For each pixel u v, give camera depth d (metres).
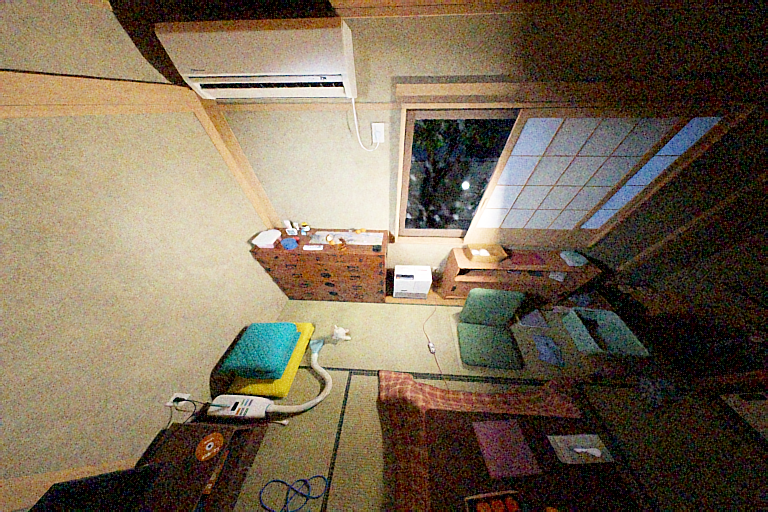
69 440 0.775
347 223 1.892
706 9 0.838
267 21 0.821
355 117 1.188
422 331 1.999
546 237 1.848
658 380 1.602
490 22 0.896
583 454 0.998
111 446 0.895
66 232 0.740
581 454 0.998
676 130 1.146
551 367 1.719
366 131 1.268
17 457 0.667
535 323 2.012
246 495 1.166
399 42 0.959
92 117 0.786
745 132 1.164
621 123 1.143
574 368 1.712
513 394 1.546
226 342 1.491
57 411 0.743
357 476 1.223
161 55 0.991
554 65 0.992
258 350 1.451
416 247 2.104
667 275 2.216
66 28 0.715
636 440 1.345
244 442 1.180
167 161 1.048
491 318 1.888
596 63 0.978
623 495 0.928
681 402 1.513
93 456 0.841
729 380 1.427
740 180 1.381
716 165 1.313
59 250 0.727
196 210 1.213
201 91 1.029
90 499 0.697
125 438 0.942
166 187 1.050
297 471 1.241
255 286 1.769
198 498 0.884
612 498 0.922
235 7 0.868
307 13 0.898
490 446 1.061
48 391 0.721
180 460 0.978
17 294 0.651
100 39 0.795
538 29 0.905
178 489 0.904
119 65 0.852
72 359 0.771
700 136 1.193
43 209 0.689
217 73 0.939
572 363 1.745
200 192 1.231
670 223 1.692
